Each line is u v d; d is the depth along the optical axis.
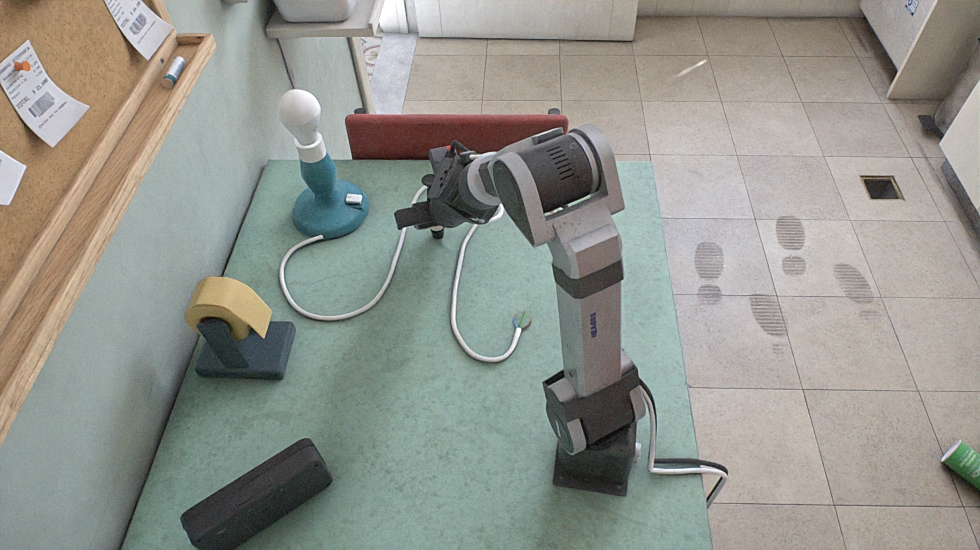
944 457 1.548
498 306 0.954
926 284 1.876
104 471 0.736
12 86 0.584
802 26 2.739
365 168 1.149
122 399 0.769
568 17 2.622
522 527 0.756
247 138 1.108
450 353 0.906
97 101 0.705
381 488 0.789
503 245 1.028
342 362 0.902
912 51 2.262
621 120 2.375
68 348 0.676
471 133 1.127
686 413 0.840
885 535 1.443
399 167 1.148
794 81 2.499
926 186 2.126
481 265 1.004
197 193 0.942
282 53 1.254
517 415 0.845
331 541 0.751
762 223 2.042
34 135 0.613
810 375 1.702
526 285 0.977
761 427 1.615
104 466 0.736
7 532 0.593
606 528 0.752
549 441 0.821
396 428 0.838
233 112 1.053
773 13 2.781
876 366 1.713
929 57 2.277
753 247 1.981
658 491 0.777
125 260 0.773
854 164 2.200
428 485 0.790
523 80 2.543
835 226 2.026
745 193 2.126
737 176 2.177
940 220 2.031
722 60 2.596
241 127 1.084
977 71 2.069
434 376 0.884
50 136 0.618
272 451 0.822
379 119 1.120
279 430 0.840
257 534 0.757
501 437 0.826
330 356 0.908
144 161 0.705
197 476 0.803
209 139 0.975
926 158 2.211
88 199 0.676
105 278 0.736
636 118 2.380
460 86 2.530
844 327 1.792
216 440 0.833
